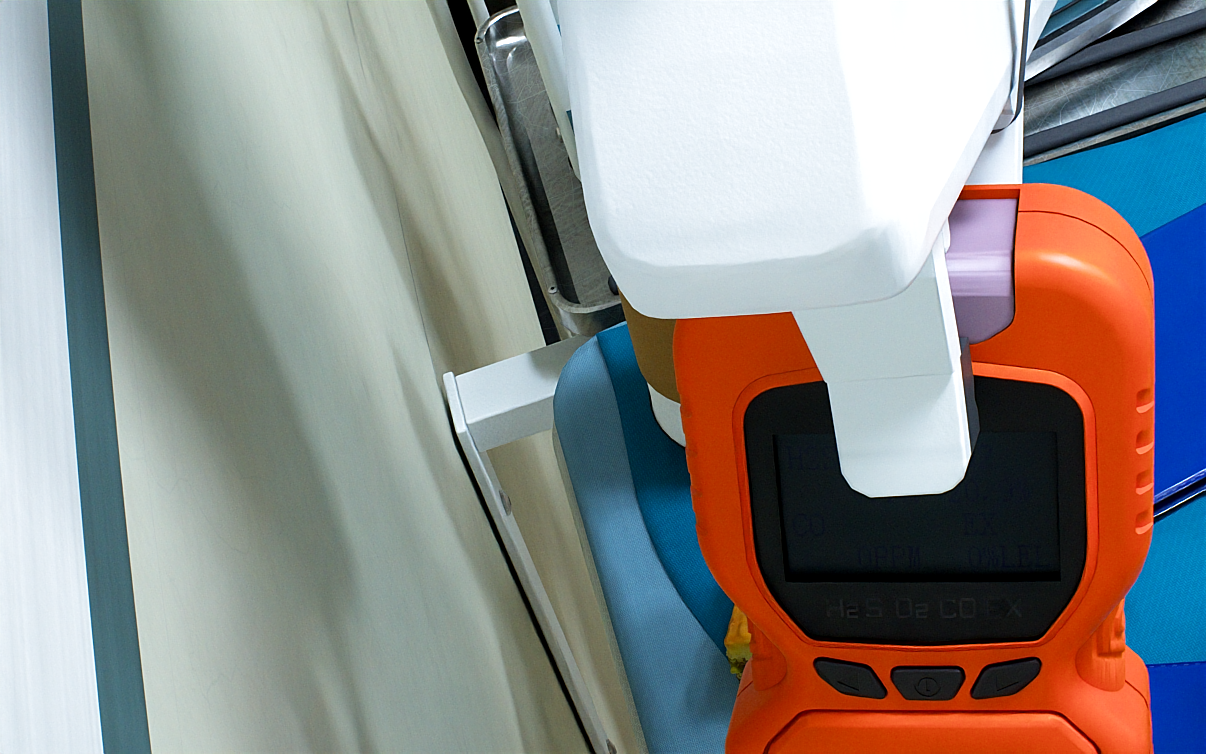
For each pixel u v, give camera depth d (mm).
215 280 463
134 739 291
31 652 260
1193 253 755
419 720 536
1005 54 341
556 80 803
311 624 442
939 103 290
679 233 270
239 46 613
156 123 453
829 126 262
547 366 849
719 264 270
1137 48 857
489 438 847
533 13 783
